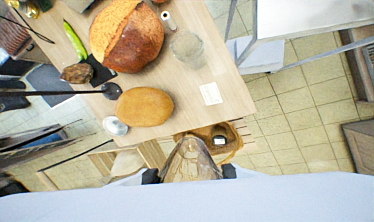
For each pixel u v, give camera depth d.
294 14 0.230
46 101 1.835
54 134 1.881
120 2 0.224
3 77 1.668
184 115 0.377
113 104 0.427
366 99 0.924
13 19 0.889
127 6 0.223
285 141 1.224
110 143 0.908
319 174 0.057
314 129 1.125
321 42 0.910
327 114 1.060
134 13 0.218
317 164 1.229
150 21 0.239
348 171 1.183
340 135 1.093
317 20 0.226
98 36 0.236
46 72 1.635
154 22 0.244
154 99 0.272
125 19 0.222
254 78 1.095
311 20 0.228
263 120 1.203
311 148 1.189
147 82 0.368
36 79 1.724
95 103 0.445
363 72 0.834
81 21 0.350
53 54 0.413
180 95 0.358
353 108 1.003
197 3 0.273
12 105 1.753
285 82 1.050
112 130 0.457
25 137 1.759
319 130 1.118
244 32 0.997
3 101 1.687
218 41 0.289
